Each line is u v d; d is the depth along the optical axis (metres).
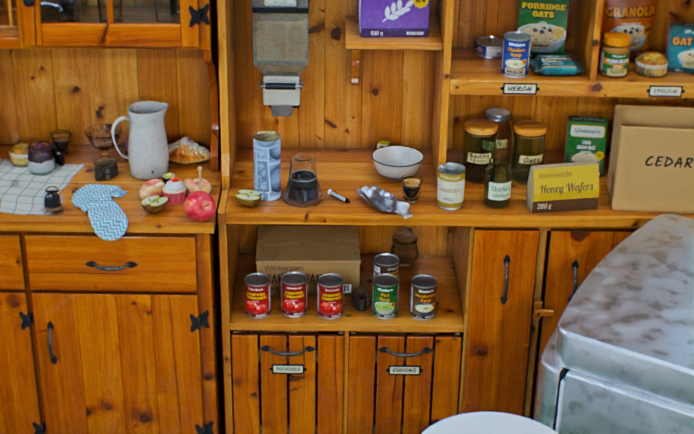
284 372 3.711
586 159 3.692
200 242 3.470
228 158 3.575
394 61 3.757
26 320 3.549
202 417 3.696
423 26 3.500
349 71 3.770
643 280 3.001
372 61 3.756
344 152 3.845
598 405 2.787
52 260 3.468
